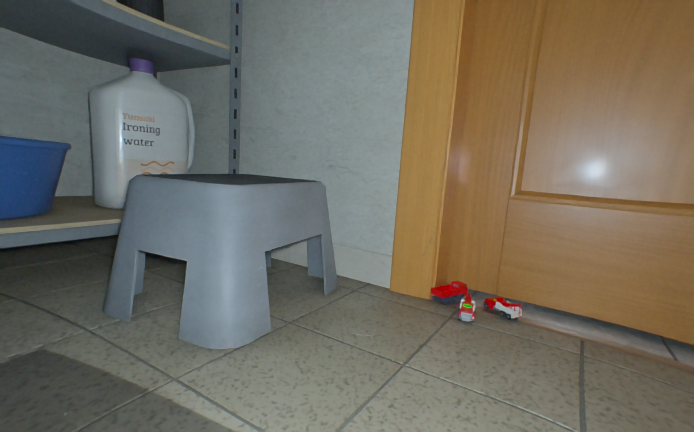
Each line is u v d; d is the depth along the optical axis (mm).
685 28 610
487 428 392
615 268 660
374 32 777
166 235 549
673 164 619
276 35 916
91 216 757
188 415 382
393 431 377
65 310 607
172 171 935
